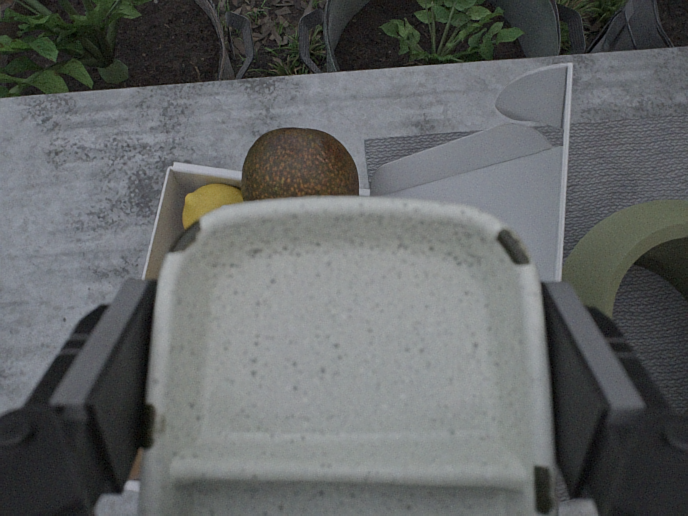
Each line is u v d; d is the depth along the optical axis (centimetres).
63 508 6.7
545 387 10.1
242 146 47.0
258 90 48.3
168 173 39.9
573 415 9.3
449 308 12.1
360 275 12.3
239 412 11.9
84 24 66.6
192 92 48.2
